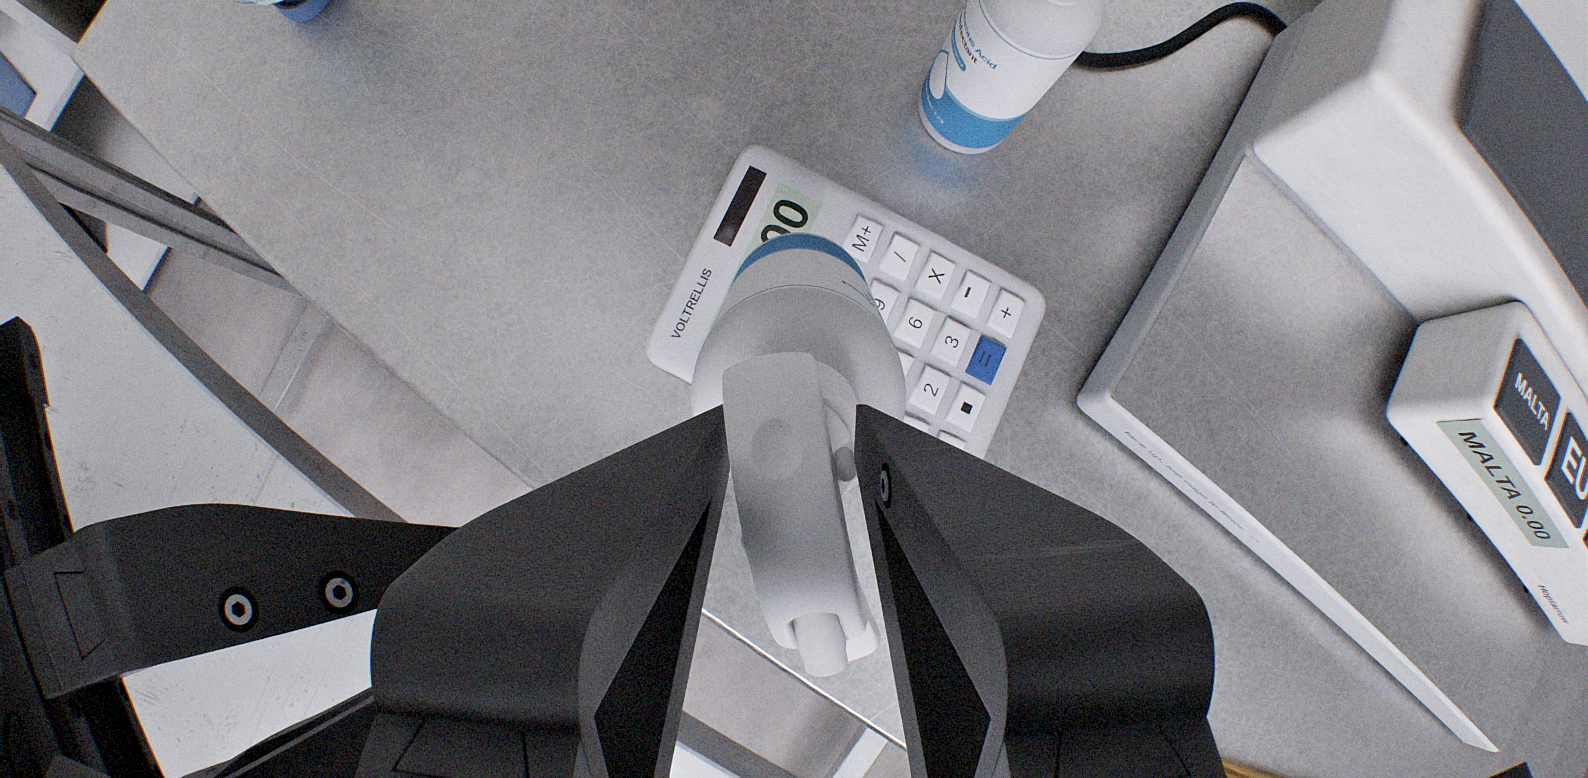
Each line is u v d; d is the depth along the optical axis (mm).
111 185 574
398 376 377
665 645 112
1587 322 259
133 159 1136
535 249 385
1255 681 389
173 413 329
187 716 318
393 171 383
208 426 330
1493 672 352
